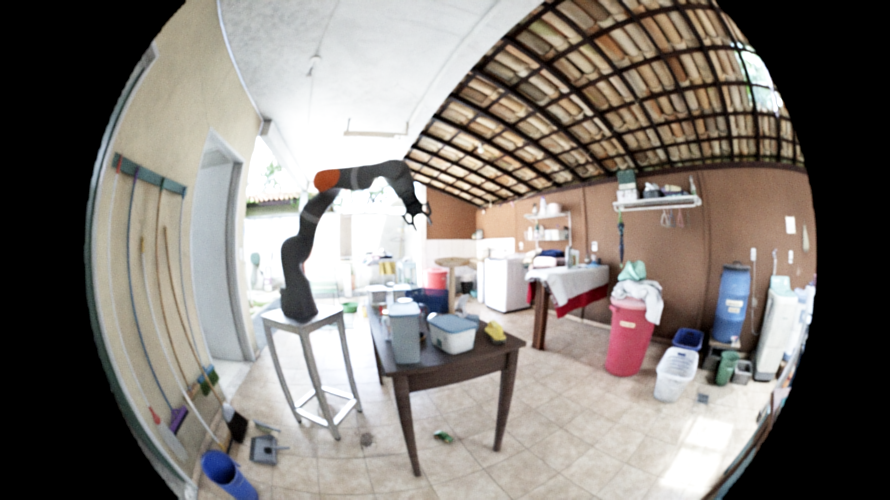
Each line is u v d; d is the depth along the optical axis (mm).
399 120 2445
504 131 2599
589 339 2367
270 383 1300
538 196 3914
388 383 1740
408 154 3967
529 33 1058
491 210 5235
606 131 1847
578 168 2829
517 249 4455
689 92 588
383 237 6433
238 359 1407
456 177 4430
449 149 3511
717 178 903
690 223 1394
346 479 613
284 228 5218
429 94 1794
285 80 1160
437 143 3414
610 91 1277
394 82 1658
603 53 857
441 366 738
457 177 4439
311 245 1125
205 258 1261
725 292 756
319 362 1925
